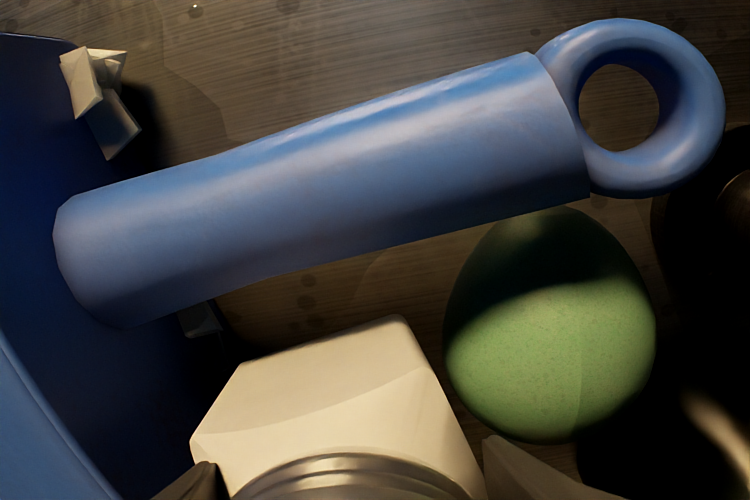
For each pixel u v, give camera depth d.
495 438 0.093
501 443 0.090
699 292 0.177
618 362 0.138
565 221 0.149
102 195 0.129
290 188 0.116
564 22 0.167
